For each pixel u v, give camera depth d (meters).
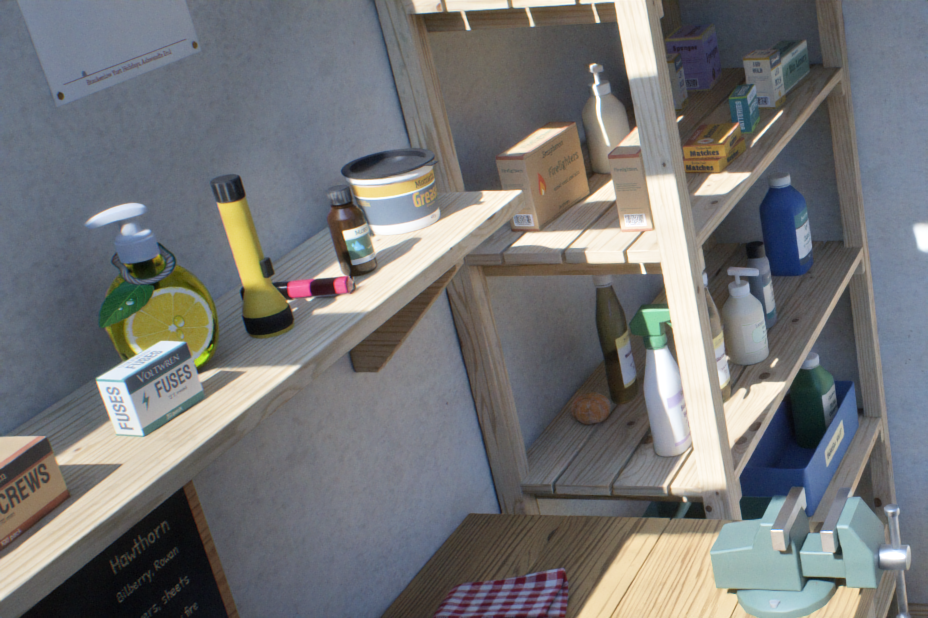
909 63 2.717
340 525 1.739
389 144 1.847
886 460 3.025
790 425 2.916
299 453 1.662
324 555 1.708
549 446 2.189
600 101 2.171
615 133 2.182
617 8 1.745
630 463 2.112
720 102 2.543
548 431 2.236
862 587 1.700
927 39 2.690
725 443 2.011
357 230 1.521
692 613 1.746
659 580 1.820
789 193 2.671
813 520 2.637
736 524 1.772
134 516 1.133
